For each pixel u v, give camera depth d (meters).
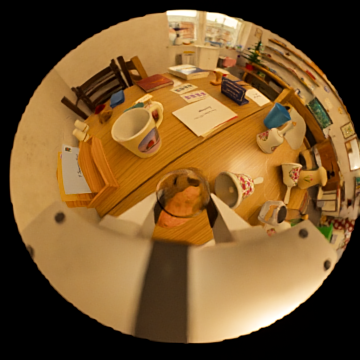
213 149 0.229
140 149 0.174
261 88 1.230
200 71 0.258
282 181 0.218
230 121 0.245
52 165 0.104
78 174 0.145
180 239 0.198
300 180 0.196
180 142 0.232
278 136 0.168
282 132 0.154
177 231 0.201
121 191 0.213
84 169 0.149
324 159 0.581
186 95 0.261
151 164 0.223
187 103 0.255
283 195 0.212
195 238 0.198
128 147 0.158
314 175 0.135
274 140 0.179
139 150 0.177
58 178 0.096
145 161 0.224
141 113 0.157
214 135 0.244
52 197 0.082
